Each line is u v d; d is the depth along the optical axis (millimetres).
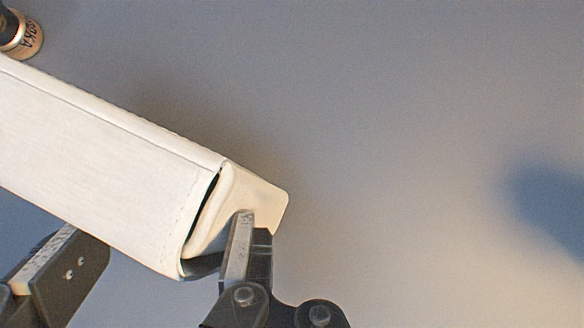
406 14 242
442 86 234
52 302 102
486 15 237
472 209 223
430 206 225
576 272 214
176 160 103
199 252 114
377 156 232
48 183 105
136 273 235
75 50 258
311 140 236
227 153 240
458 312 216
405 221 225
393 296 220
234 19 251
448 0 241
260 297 89
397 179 229
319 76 241
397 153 231
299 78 242
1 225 246
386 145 232
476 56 234
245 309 86
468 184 225
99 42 257
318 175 233
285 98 241
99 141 105
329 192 231
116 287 234
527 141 225
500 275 217
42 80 112
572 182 220
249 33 249
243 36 249
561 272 214
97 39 258
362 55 241
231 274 98
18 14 244
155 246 98
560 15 233
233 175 113
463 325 215
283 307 93
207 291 230
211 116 244
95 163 104
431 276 220
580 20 232
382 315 219
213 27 252
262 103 242
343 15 245
